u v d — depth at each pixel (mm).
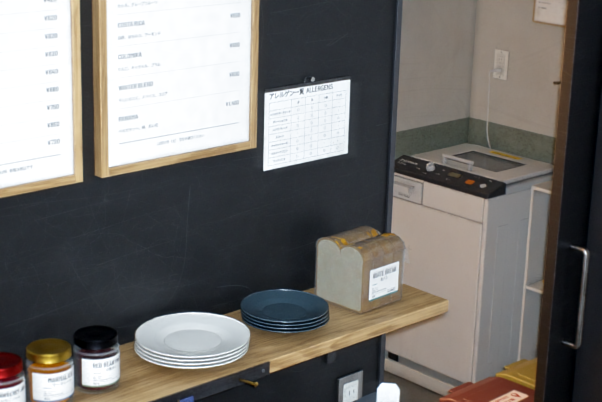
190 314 2317
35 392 2017
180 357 2164
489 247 5007
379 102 2570
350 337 2347
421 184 5163
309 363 2606
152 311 2301
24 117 2020
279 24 2348
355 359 2698
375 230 2517
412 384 5336
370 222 2633
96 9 2066
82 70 2089
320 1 2403
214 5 2220
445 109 5572
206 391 2133
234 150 2317
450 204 5072
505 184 4985
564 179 3288
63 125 2071
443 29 5447
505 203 5012
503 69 5502
